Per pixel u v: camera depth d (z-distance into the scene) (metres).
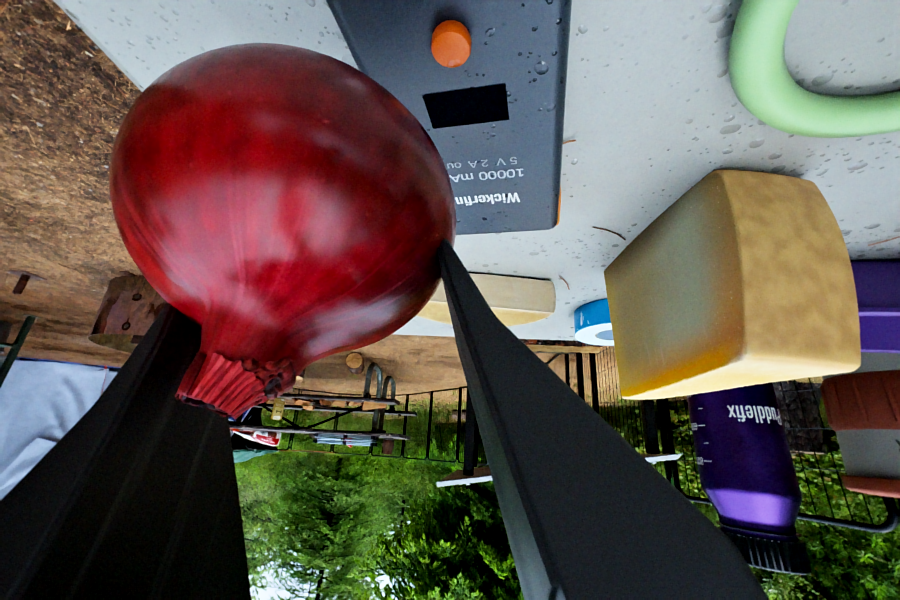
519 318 0.353
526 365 0.067
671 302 0.228
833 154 0.194
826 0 0.133
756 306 0.173
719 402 0.382
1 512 0.061
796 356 0.170
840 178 0.209
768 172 0.207
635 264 0.271
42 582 0.055
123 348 2.741
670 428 1.752
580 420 0.059
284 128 0.069
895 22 0.139
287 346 0.084
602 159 0.204
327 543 10.909
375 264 0.081
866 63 0.152
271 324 0.080
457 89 0.142
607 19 0.140
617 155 0.201
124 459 0.069
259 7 0.143
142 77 0.175
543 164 0.175
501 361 0.068
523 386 0.064
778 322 0.171
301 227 0.072
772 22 0.124
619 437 0.056
